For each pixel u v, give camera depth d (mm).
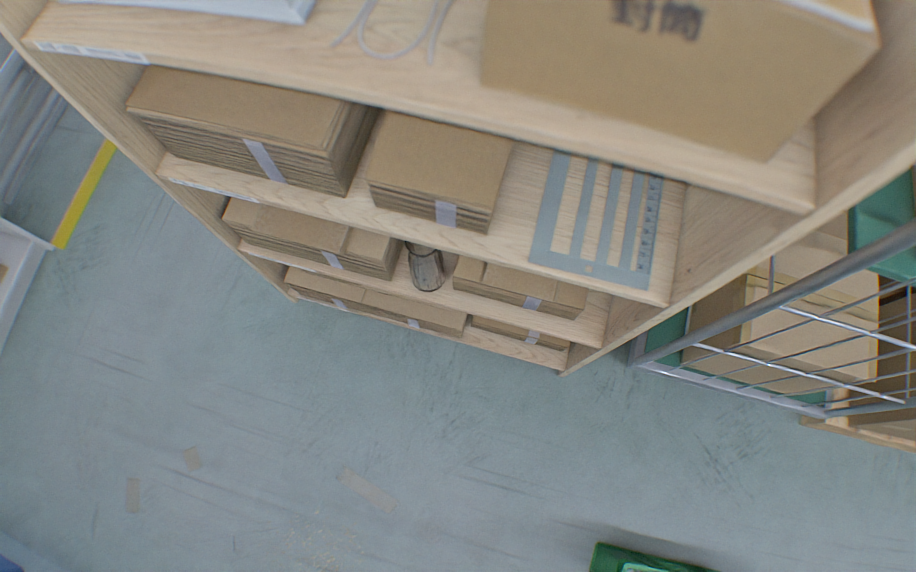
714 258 583
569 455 1399
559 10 327
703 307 1215
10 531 1330
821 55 286
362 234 962
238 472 1393
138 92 652
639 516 1347
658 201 741
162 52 446
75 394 1460
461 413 1437
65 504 1361
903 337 1146
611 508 1355
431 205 684
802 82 312
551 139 418
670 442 1405
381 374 1472
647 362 1216
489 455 1402
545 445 1408
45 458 1401
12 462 1395
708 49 316
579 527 1342
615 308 1000
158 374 1478
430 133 677
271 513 1360
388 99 428
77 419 1437
